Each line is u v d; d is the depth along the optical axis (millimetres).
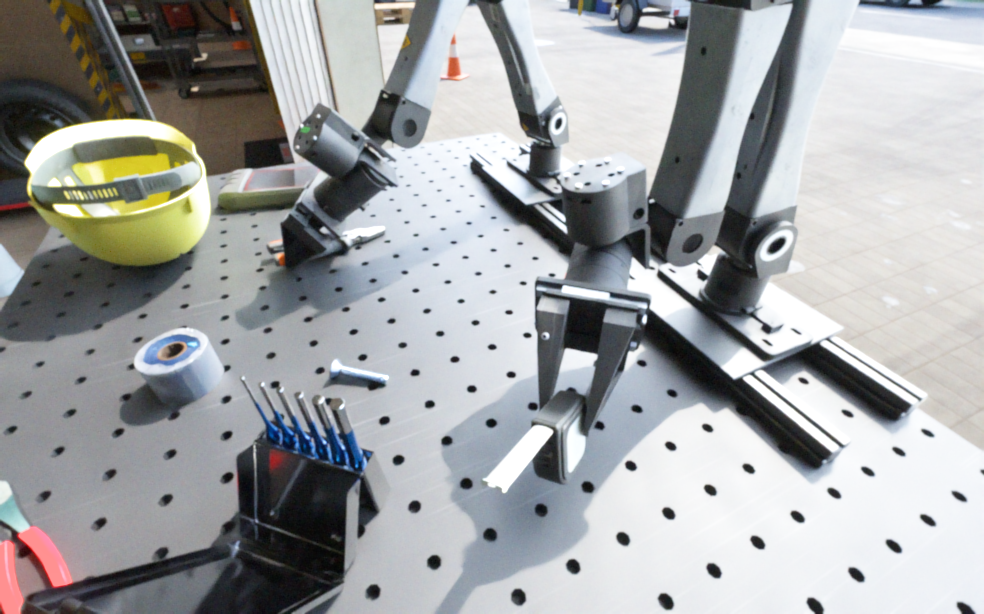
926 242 2321
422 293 646
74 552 368
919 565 363
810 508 399
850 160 3222
